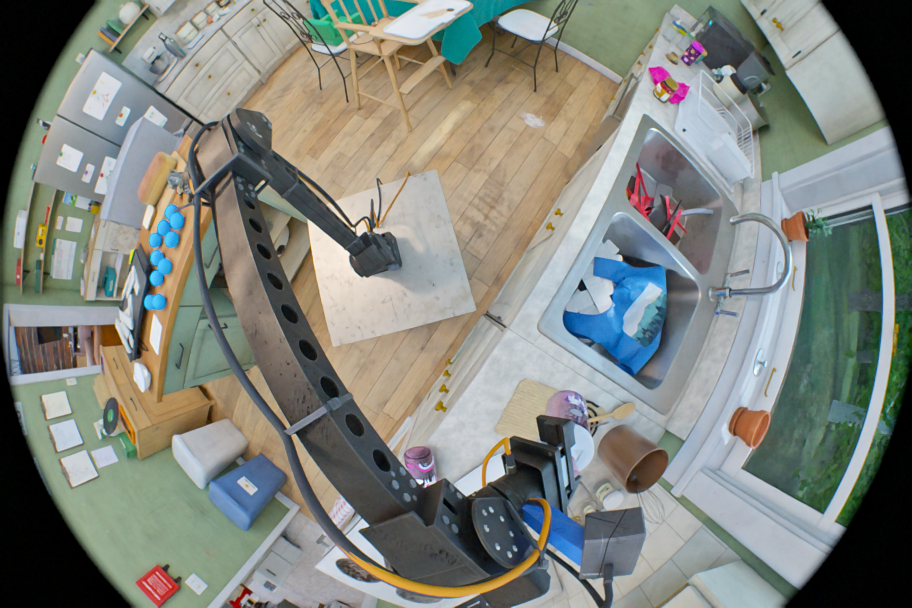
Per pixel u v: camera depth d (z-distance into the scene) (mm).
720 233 595
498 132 1563
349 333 703
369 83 1601
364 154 1562
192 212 616
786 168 365
